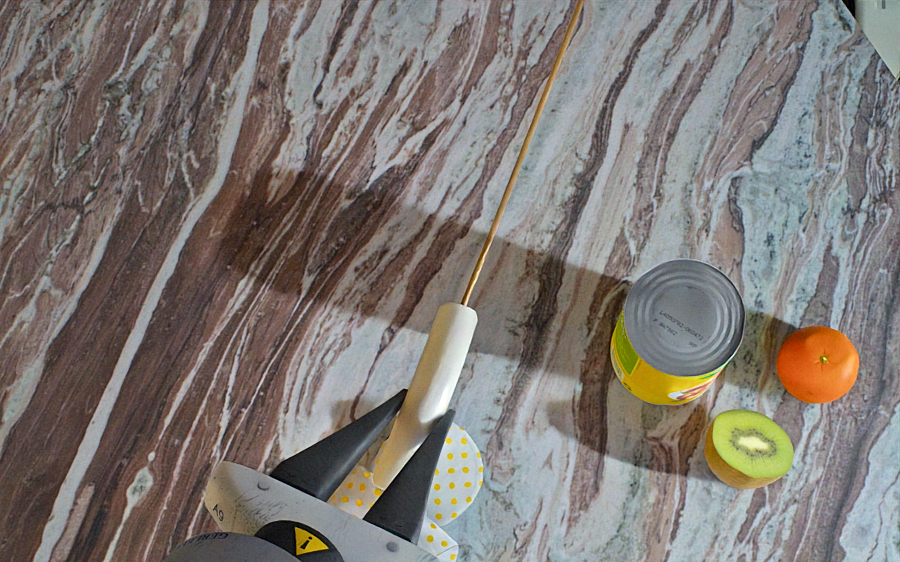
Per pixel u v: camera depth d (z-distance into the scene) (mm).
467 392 1043
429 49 1109
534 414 1039
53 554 1018
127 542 1019
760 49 1106
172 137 1093
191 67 1107
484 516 1021
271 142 1091
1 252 1072
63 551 1018
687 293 955
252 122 1096
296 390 1045
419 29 1113
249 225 1076
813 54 1104
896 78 1205
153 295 1063
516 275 1064
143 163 1088
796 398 1039
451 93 1100
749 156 1085
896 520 1017
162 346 1054
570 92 1099
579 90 1099
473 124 1093
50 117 1098
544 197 1078
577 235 1071
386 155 1088
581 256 1067
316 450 782
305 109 1098
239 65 1107
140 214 1079
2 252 1072
